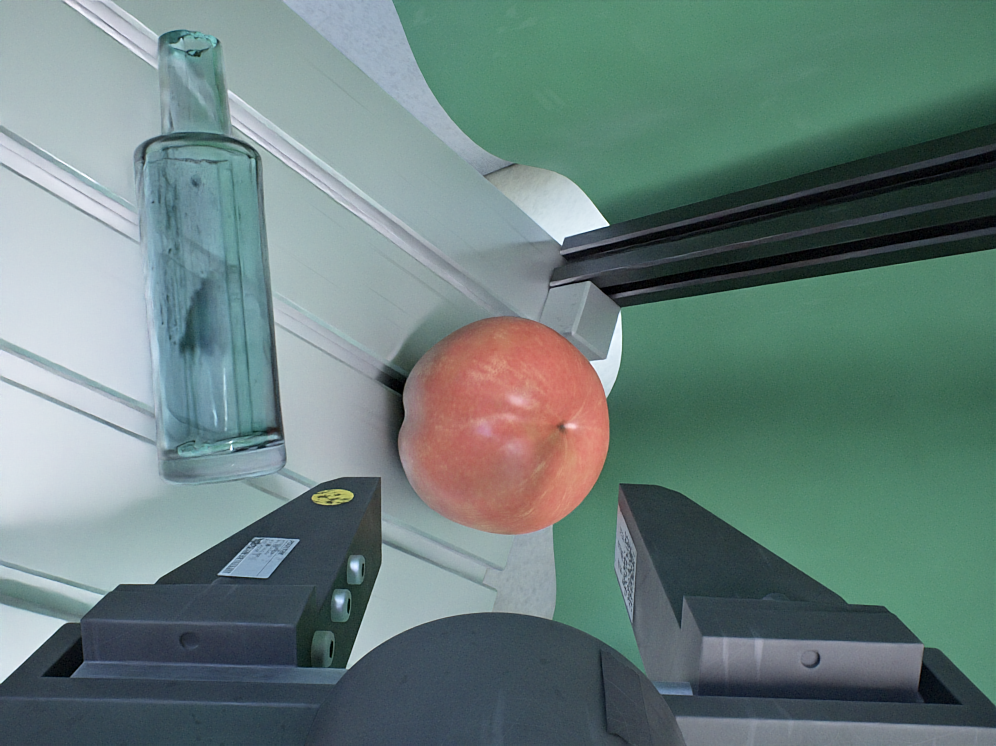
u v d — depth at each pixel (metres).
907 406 0.278
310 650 0.129
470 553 0.331
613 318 0.365
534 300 0.368
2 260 0.222
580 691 0.092
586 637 0.105
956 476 0.248
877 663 0.118
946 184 0.246
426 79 0.332
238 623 0.119
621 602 0.335
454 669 0.093
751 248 0.295
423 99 0.677
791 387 0.322
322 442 0.287
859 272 0.318
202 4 0.268
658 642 0.149
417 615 0.310
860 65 0.276
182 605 0.124
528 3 0.279
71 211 0.235
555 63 0.291
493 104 0.323
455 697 0.088
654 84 0.288
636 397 0.384
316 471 0.285
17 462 0.221
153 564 0.244
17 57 0.229
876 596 0.254
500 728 0.082
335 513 0.178
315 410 0.286
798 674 0.119
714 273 0.325
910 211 0.251
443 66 0.322
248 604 0.125
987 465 0.243
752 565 0.157
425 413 0.272
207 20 0.269
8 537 0.219
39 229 0.229
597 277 0.353
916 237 0.265
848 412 0.293
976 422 0.256
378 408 0.305
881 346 0.306
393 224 0.320
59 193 0.244
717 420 0.333
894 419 0.277
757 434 0.312
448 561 0.338
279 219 0.282
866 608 0.128
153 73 0.255
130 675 0.118
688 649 0.126
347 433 0.294
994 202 0.236
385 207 0.314
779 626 0.121
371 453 0.301
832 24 0.247
